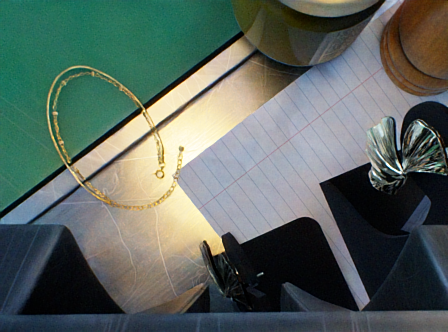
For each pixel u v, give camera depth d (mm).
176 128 225
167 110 223
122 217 224
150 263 226
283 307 147
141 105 219
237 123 227
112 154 222
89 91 219
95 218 223
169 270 227
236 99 227
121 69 220
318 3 157
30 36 216
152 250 226
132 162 224
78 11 217
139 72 220
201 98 226
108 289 225
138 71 220
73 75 218
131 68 220
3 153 216
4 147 216
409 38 197
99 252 224
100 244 223
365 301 236
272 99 228
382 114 233
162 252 226
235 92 227
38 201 219
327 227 233
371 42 231
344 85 231
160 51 221
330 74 230
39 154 218
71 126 219
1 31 214
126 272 225
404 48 205
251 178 228
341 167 232
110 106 220
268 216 230
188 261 227
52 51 217
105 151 221
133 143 223
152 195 225
